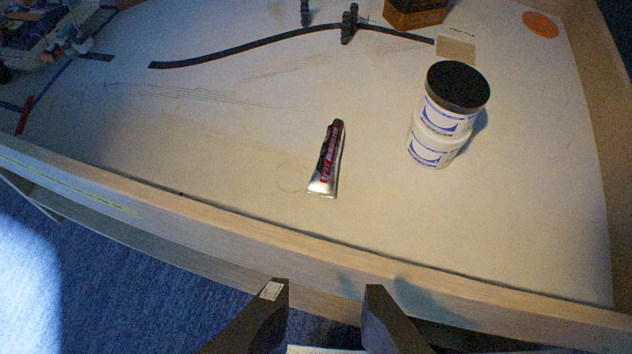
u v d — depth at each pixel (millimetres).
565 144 475
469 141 472
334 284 345
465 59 572
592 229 401
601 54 490
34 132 481
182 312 840
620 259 359
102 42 593
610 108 448
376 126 483
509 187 435
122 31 607
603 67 480
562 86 543
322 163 430
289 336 817
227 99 507
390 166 450
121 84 529
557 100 523
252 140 469
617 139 419
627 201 372
